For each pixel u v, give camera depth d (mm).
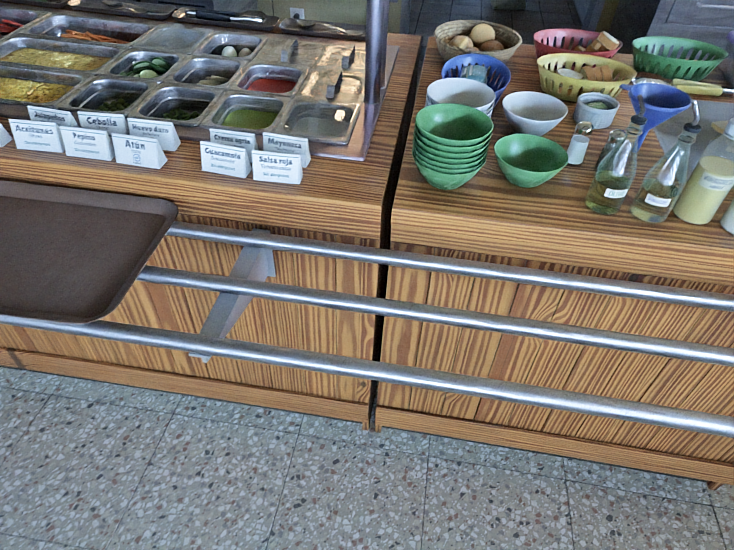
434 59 1450
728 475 1412
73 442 1564
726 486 1544
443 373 794
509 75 1238
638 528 1447
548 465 1565
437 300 1148
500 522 1442
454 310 887
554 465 1566
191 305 1297
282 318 1276
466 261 978
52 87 1269
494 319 877
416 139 947
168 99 1253
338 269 1130
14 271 905
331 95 1246
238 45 1508
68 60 1356
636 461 1439
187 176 1002
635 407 764
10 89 1233
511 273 965
